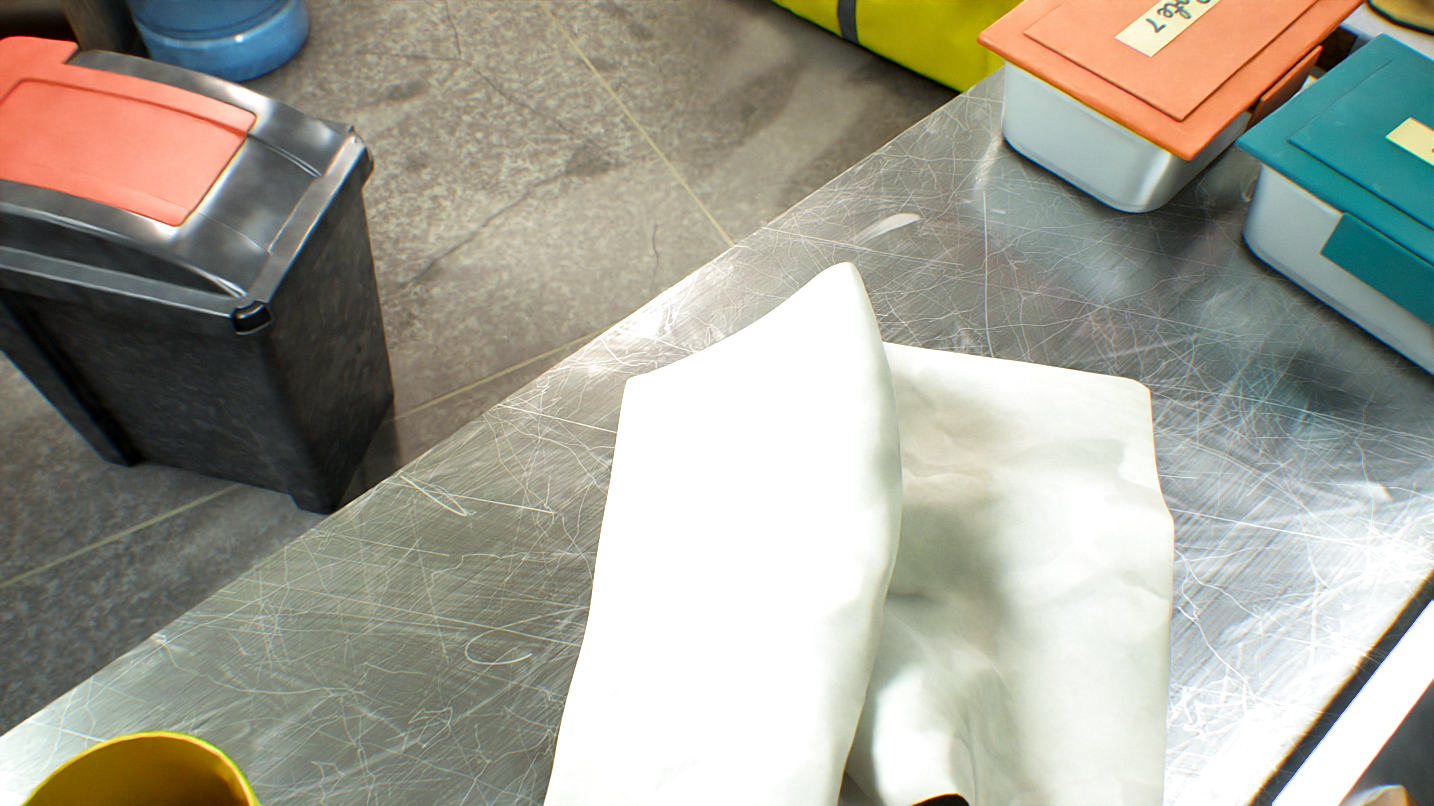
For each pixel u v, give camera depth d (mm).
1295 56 635
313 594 526
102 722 492
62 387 1418
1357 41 731
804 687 436
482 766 483
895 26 1951
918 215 663
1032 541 518
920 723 439
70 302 1206
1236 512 555
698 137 1951
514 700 499
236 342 1217
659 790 455
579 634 516
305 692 500
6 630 1438
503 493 557
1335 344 614
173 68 1267
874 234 655
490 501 554
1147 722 494
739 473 515
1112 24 647
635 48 2079
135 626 1443
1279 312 626
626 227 1833
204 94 1252
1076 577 510
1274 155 591
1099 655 506
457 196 1867
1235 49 635
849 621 447
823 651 441
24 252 1195
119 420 1494
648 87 2021
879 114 1988
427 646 512
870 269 640
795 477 489
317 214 1231
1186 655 514
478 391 1651
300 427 1360
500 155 1922
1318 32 647
